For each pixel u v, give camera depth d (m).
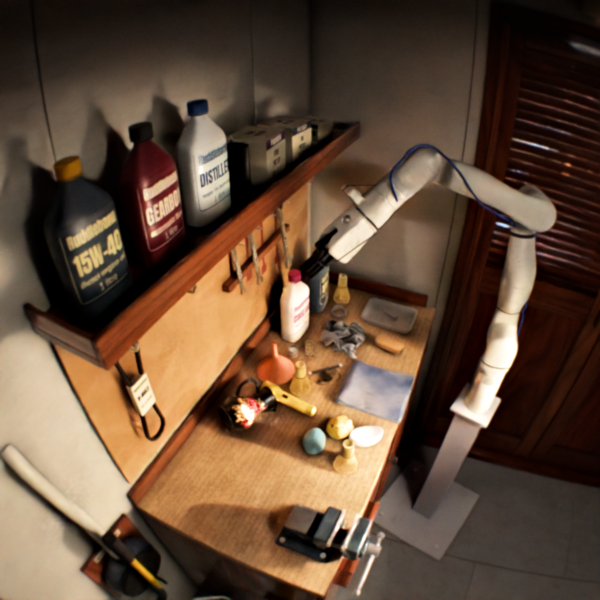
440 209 1.420
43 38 0.473
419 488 1.928
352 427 1.156
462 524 1.758
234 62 0.935
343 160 1.472
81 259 0.558
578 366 1.572
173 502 1.003
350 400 1.264
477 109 1.168
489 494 1.870
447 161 0.893
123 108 0.681
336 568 0.869
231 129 1.017
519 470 1.957
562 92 1.065
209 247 0.731
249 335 1.429
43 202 0.587
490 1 0.945
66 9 0.484
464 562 1.599
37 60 0.484
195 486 1.045
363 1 1.107
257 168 0.949
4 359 0.578
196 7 0.745
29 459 0.653
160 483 1.046
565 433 1.806
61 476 0.740
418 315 1.574
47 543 0.709
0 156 0.486
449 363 1.877
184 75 0.797
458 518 1.775
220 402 1.272
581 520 1.654
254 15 0.937
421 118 1.266
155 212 0.675
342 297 1.664
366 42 1.189
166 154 0.676
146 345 0.912
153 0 0.636
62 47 0.512
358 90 1.299
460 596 1.467
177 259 0.753
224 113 0.969
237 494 1.030
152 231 0.685
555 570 1.472
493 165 1.317
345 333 1.451
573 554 1.515
